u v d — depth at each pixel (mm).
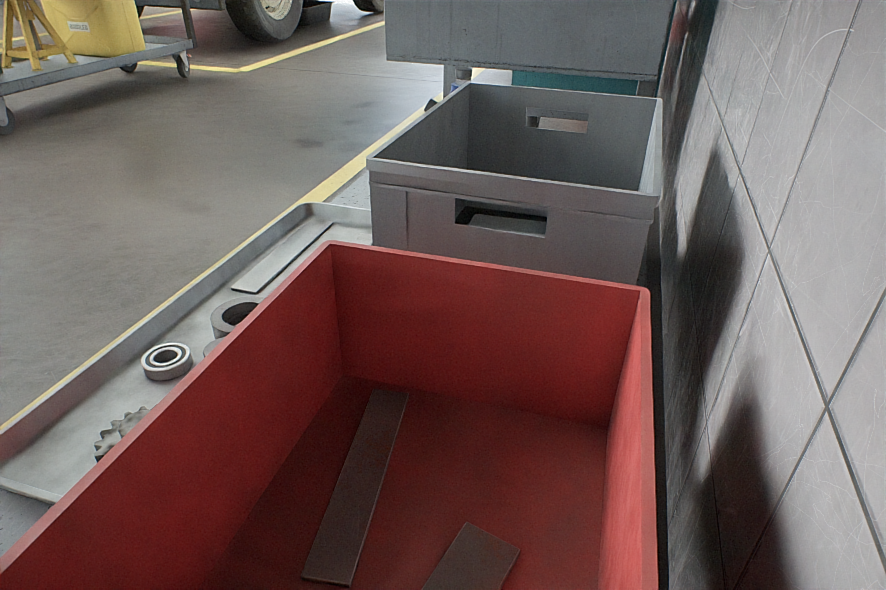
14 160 1723
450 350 594
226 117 2144
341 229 970
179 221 1388
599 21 1149
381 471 531
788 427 377
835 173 375
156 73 2755
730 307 583
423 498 514
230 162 1739
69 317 1044
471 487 525
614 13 1134
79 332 1006
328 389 622
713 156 837
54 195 1508
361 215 980
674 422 770
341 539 472
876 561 252
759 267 507
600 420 587
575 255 610
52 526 299
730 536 455
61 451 554
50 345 974
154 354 657
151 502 371
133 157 1762
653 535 297
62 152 1790
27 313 1052
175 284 1145
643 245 581
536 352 565
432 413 604
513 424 593
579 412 589
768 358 440
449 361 602
